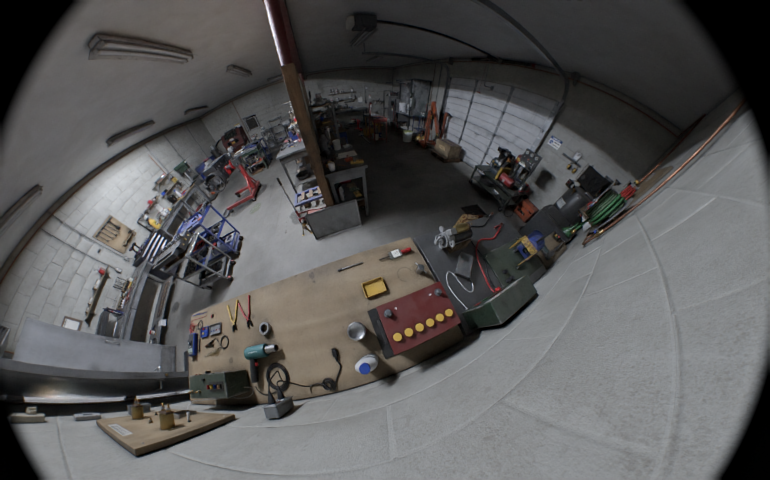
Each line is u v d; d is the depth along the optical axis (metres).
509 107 1.511
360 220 2.026
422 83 2.689
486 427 0.108
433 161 3.237
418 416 0.203
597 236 0.385
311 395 0.480
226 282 1.688
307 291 0.723
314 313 0.668
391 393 0.360
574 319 0.169
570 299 0.243
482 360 0.308
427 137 3.585
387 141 4.011
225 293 1.600
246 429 0.205
